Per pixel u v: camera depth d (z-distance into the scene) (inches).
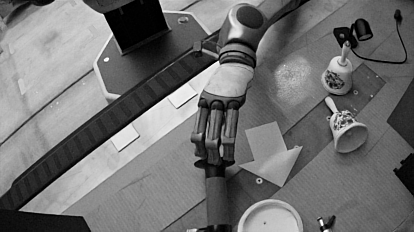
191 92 27.71
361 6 30.61
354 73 26.42
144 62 50.19
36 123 60.88
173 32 52.73
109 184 24.52
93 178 25.03
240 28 19.97
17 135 60.22
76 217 22.38
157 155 25.23
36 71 69.46
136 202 23.43
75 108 60.95
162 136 26.08
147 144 25.91
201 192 23.12
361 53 27.30
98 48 68.93
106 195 24.06
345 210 20.52
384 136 22.77
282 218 20.87
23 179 29.24
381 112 23.89
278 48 28.99
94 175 25.16
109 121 31.32
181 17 53.90
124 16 46.28
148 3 46.64
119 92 47.86
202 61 33.20
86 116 59.40
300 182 22.27
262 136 24.61
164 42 51.81
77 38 72.54
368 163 21.94
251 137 24.71
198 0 72.09
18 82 68.93
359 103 24.82
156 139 26.02
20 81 68.94
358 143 22.31
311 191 21.76
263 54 28.86
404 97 20.46
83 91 62.91
